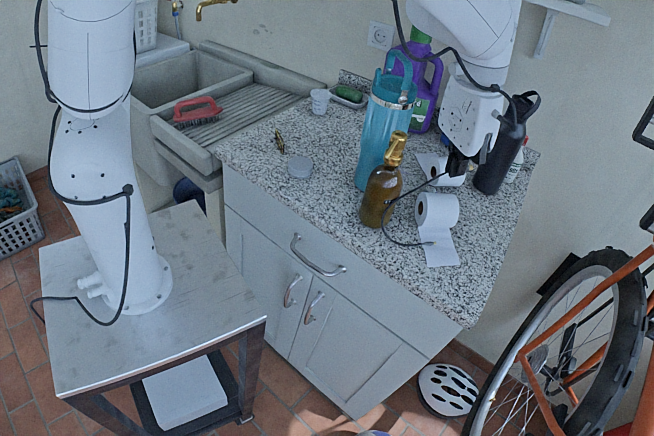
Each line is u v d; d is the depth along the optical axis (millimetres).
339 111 975
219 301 509
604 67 500
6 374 1089
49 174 369
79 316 483
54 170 340
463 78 401
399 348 612
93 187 347
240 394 767
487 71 369
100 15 272
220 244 606
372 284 615
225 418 855
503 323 897
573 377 457
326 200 682
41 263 567
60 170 335
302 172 731
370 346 702
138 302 496
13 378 1080
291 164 750
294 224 747
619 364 288
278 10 1228
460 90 426
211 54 1555
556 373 488
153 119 1095
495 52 295
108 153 347
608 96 509
